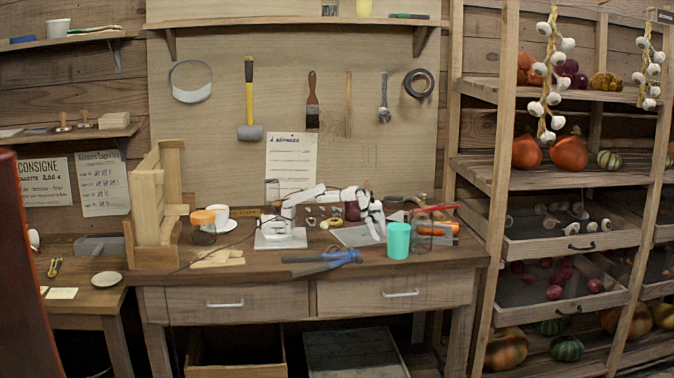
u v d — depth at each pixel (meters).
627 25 2.117
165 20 1.729
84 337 1.872
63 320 1.480
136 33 1.822
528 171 1.888
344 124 2.022
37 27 1.767
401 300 1.650
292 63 1.959
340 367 2.062
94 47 1.839
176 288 1.520
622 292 1.929
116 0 1.800
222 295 1.549
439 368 2.442
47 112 1.876
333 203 2.133
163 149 1.915
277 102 1.994
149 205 1.471
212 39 1.883
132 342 2.232
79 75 1.859
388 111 2.023
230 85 1.946
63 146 1.930
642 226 1.889
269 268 1.546
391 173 2.151
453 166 2.094
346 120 2.014
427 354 2.236
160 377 1.620
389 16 1.905
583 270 2.268
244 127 1.939
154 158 1.804
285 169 2.075
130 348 2.239
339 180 2.125
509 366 2.084
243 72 1.940
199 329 2.094
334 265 1.548
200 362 2.021
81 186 1.985
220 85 1.940
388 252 1.631
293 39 1.932
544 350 2.287
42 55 1.805
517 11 1.518
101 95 1.899
